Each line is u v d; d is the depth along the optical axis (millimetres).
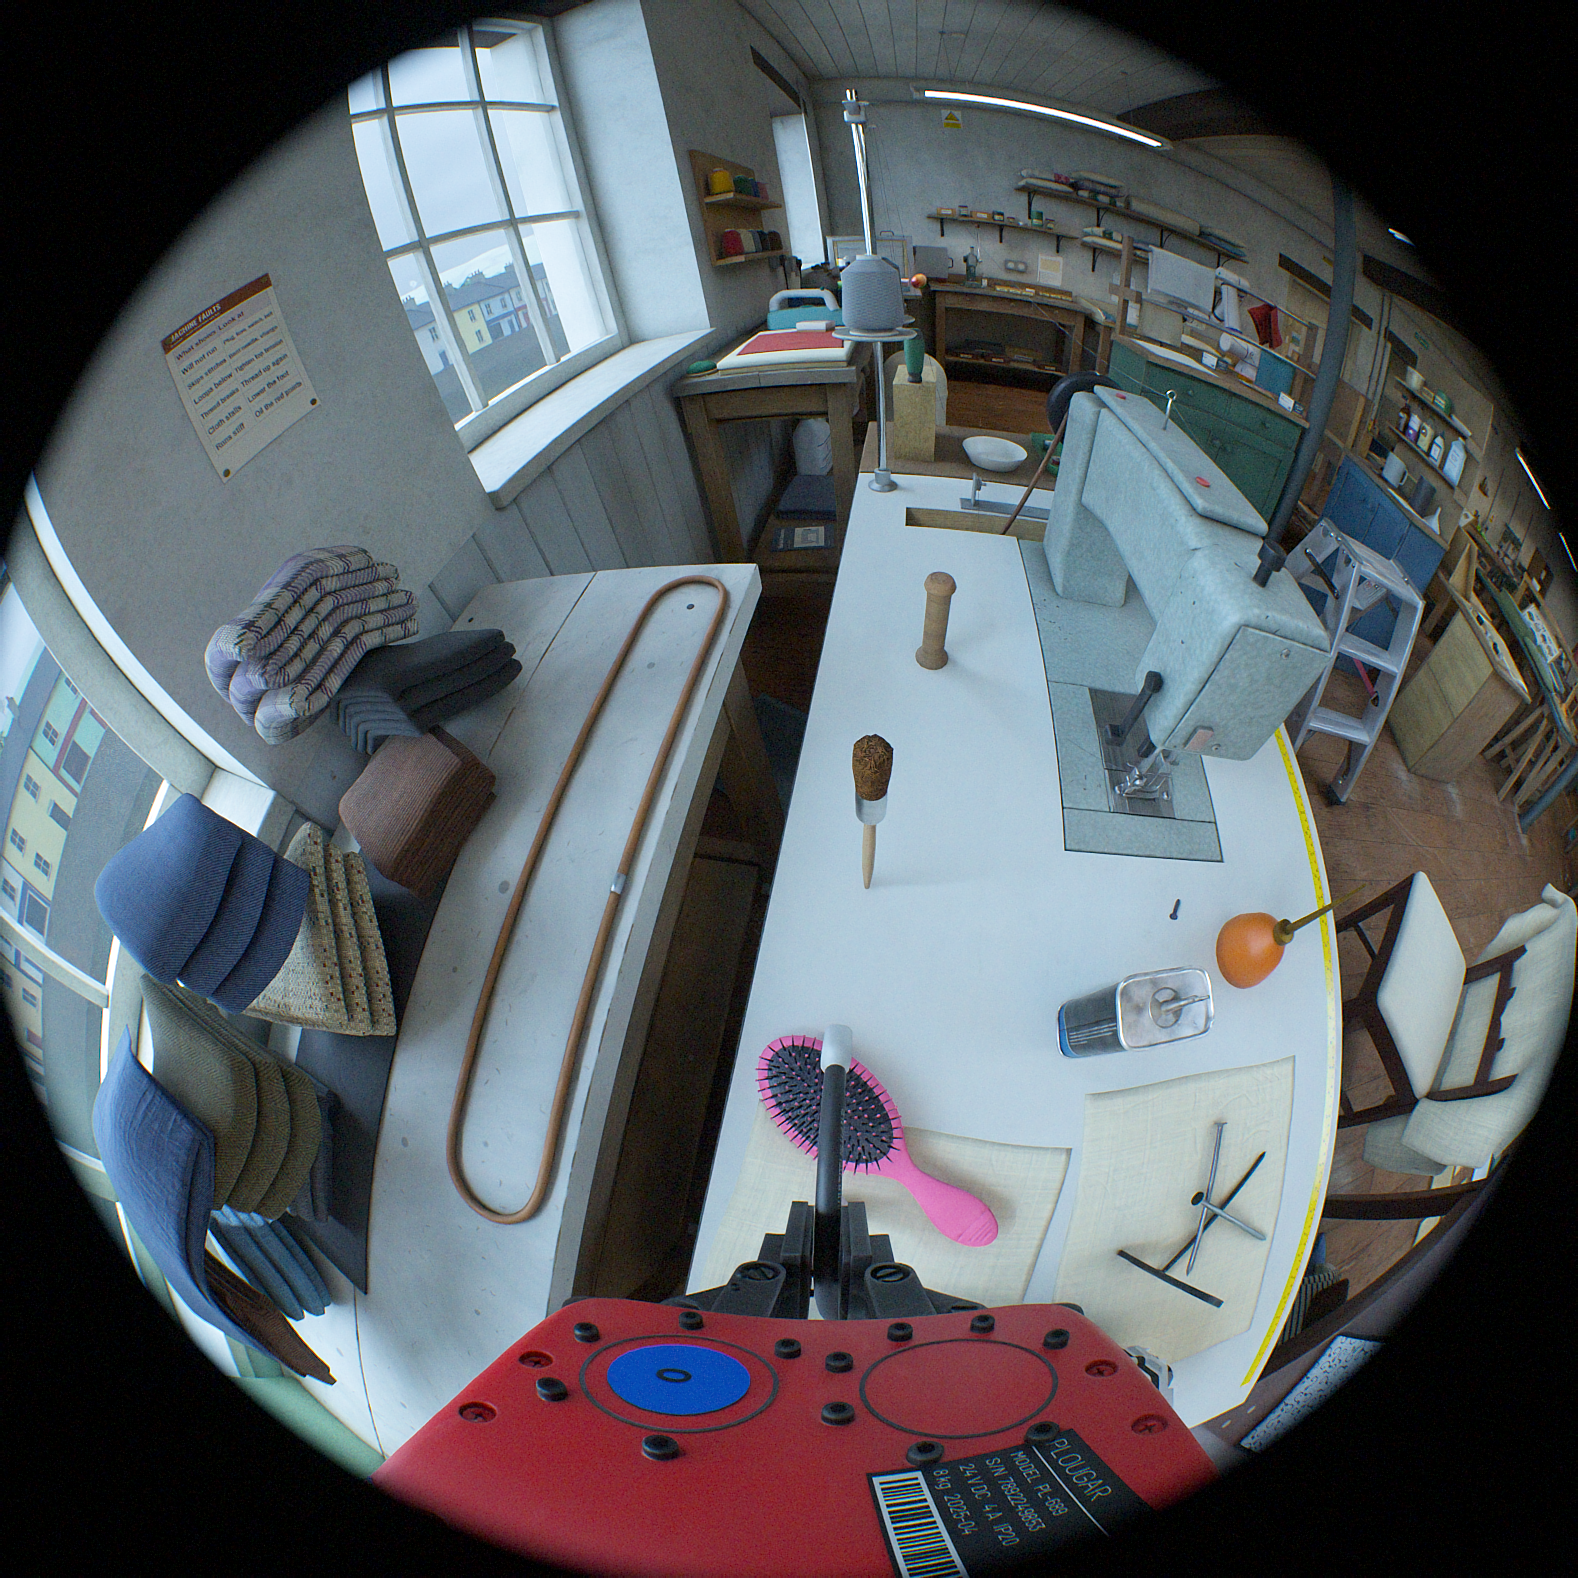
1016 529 680
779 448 2019
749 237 998
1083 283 2280
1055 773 436
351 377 292
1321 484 1623
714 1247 265
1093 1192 247
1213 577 223
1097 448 387
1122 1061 298
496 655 418
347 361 275
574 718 434
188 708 223
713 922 947
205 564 209
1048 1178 263
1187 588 247
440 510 507
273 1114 161
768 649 1661
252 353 149
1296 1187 178
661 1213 660
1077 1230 233
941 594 434
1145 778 383
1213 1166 221
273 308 136
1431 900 445
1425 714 895
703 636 467
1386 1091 525
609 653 473
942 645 497
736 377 941
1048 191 1509
